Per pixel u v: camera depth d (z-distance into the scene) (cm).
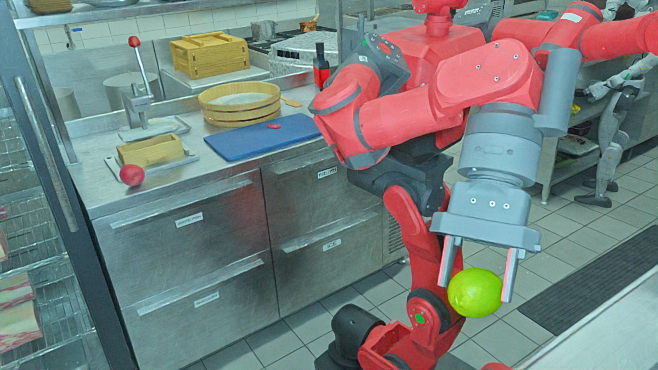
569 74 53.7
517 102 55.1
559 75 53.8
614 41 90.3
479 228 53.9
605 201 295.9
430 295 133.5
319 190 193.2
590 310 220.1
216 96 222.5
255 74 350.9
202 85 331.2
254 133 188.5
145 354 174.7
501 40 54.9
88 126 199.6
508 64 53.6
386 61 93.0
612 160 283.2
